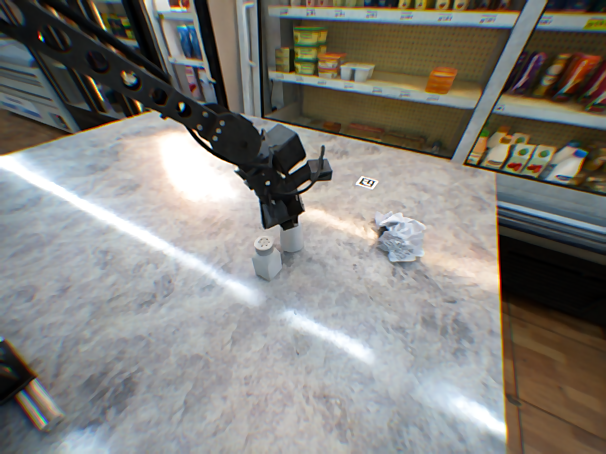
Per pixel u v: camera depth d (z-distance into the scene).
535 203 0.965
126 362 0.393
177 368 0.388
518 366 1.129
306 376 0.383
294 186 0.447
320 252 0.576
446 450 0.321
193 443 0.322
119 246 0.578
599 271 1.102
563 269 1.221
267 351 0.409
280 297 0.485
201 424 0.337
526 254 1.213
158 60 1.539
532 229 1.007
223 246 0.584
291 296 0.487
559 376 1.101
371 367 0.394
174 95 0.269
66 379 0.374
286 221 0.462
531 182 0.949
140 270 0.528
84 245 0.578
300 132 1.119
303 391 0.368
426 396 0.366
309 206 0.707
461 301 0.486
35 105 2.830
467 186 0.803
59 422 0.335
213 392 0.365
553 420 0.982
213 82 1.421
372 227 0.645
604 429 0.964
